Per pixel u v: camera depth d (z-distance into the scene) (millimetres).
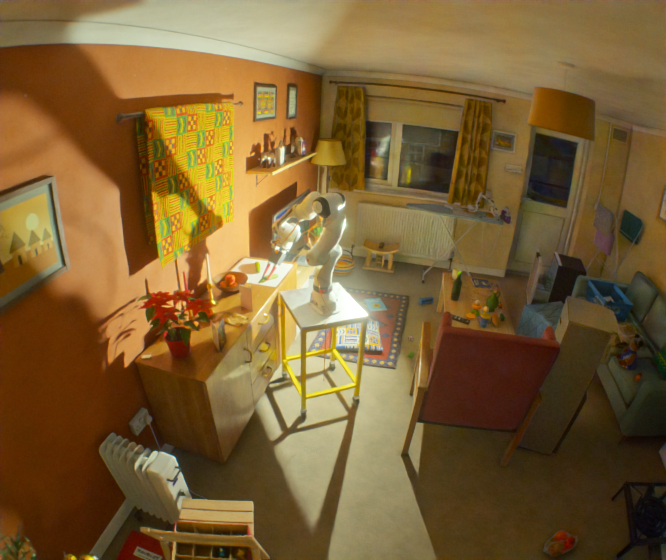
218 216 2360
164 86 1648
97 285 1485
